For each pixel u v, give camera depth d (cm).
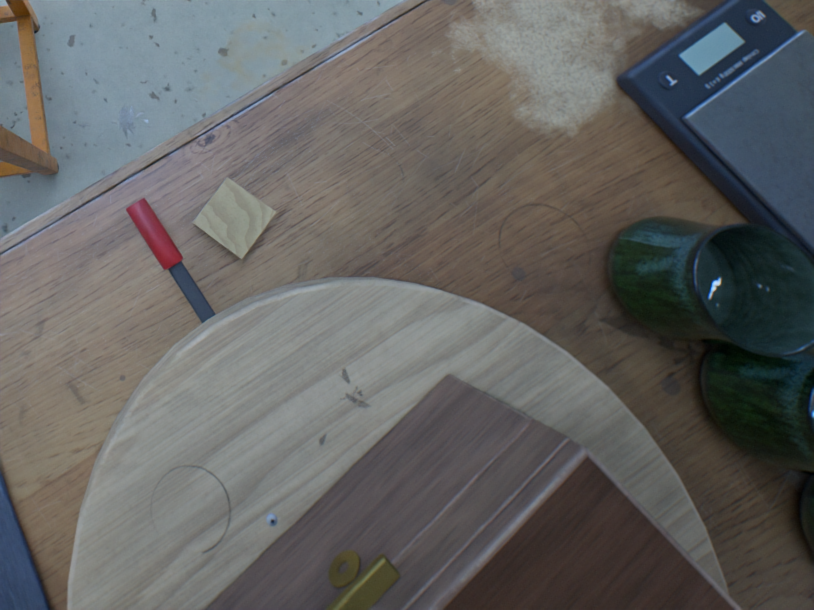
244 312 37.9
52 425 42.5
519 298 44.5
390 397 36.5
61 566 40.2
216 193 42.8
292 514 34.9
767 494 41.0
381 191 46.6
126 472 35.6
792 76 45.7
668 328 40.4
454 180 46.8
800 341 36.5
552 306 44.3
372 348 37.3
